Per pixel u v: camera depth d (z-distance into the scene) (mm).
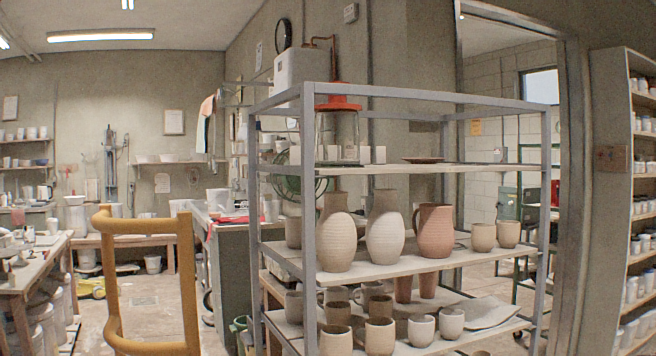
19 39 3695
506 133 5365
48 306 2275
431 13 1802
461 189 1892
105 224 2029
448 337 1253
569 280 2343
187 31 4473
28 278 1785
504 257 1268
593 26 2306
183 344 2121
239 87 4588
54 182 4633
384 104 1949
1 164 4367
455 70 1866
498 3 1961
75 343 2806
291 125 3112
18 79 4387
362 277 1074
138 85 5069
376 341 1147
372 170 1069
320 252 1108
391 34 1865
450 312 1308
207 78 5416
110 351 2766
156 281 4627
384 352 1150
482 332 1296
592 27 2301
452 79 1861
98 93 4869
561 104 2366
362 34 2107
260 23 3870
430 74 1813
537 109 1279
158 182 5248
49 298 2387
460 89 1864
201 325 3413
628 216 2092
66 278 2903
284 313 1519
